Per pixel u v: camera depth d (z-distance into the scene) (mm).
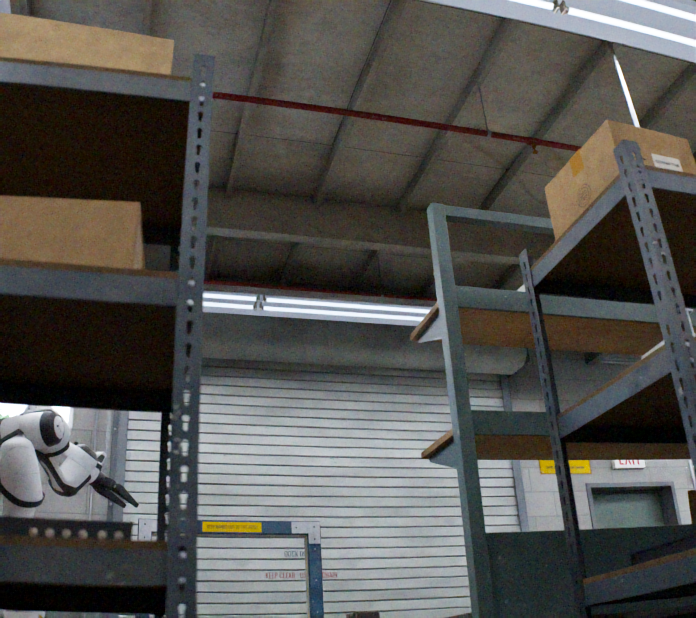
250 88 4072
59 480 2349
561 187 1931
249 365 5764
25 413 2102
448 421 5997
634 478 6298
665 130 4666
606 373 6711
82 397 1559
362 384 5944
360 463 5646
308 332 5640
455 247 5296
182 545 993
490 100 4374
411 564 5397
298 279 6236
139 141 1499
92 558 957
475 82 4123
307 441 5615
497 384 6269
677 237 1868
